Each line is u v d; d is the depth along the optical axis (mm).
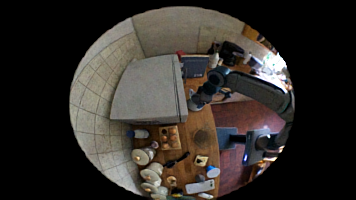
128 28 274
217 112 1477
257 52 634
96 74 195
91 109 180
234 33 450
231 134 1039
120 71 396
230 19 244
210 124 511
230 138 1015
